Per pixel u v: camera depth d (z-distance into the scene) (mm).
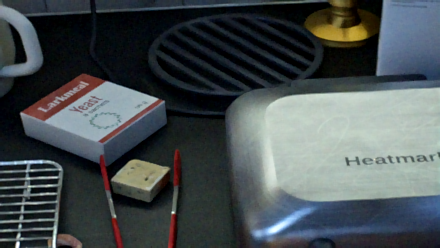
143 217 861
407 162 742
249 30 1085
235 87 1000
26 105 1008
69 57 1081
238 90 1018
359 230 698
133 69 1057
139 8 1160
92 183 902
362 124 784
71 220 861
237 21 1134
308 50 1048
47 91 1028
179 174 884
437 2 864
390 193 714
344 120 789
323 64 1054
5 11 920
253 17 1109
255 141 775
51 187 899
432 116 790
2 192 895
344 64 1053
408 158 746
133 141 937
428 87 825
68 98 959
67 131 916
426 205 706
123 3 1155
